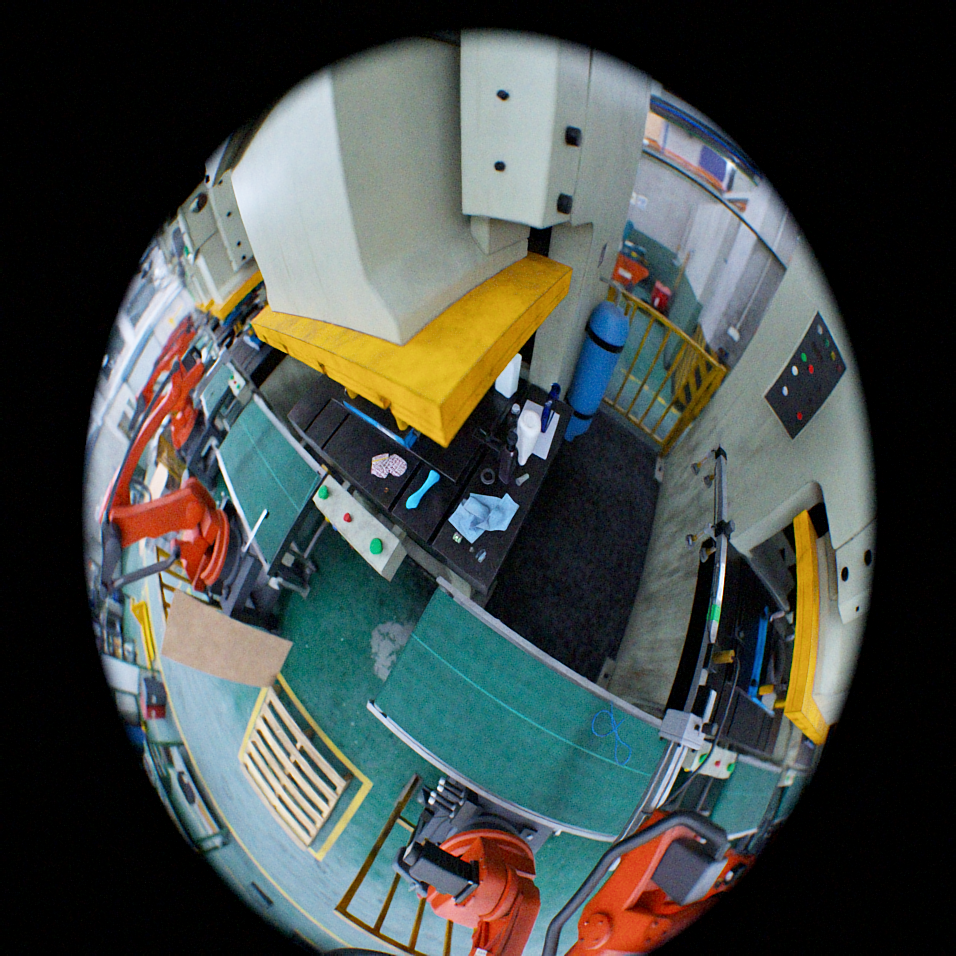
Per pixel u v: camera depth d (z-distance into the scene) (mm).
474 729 860
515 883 359
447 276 416
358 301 368
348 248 271
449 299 452
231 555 1164
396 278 353
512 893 322
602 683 1561
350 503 1109
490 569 853
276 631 1646
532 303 478
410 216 303
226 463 1312
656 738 784
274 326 518
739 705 575
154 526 513
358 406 953
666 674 1004
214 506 1072
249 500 1198
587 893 136
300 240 277
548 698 903
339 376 485
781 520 552
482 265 474
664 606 1347
